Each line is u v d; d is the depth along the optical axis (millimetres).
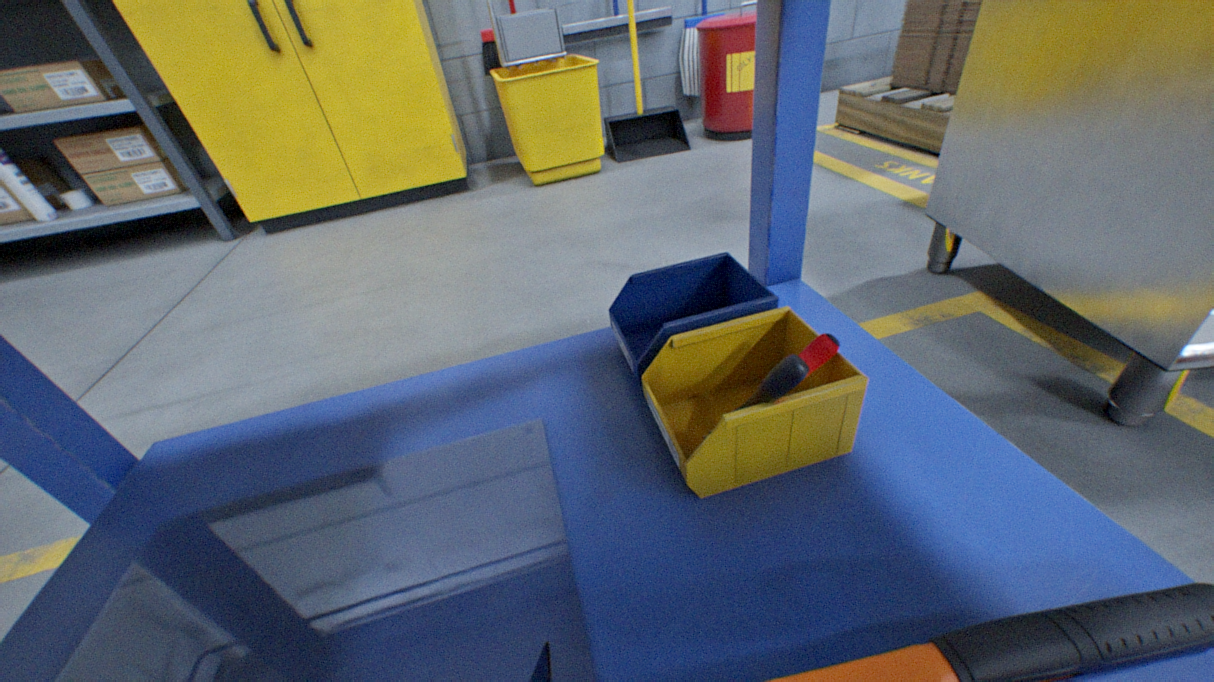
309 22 1442
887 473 361
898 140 1580
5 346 471
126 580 379
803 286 583
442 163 1736
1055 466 589
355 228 1673
